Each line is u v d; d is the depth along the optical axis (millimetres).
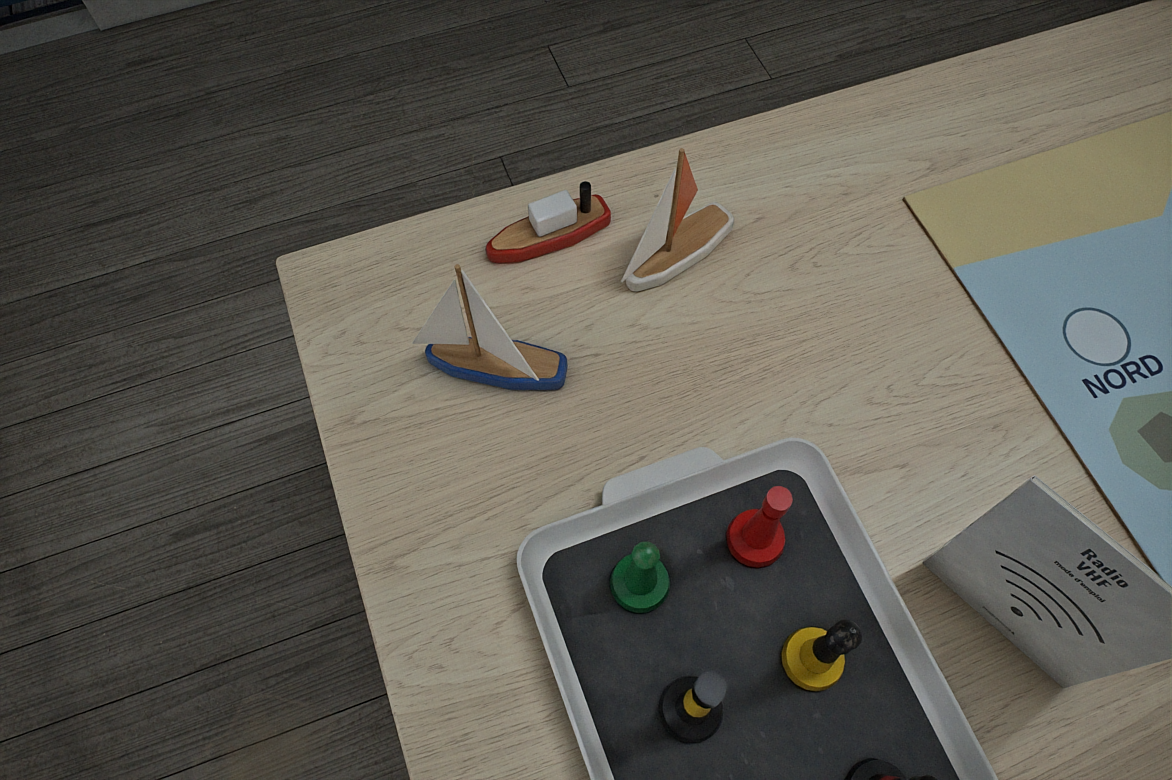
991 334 858
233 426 1627
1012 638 717
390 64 2052
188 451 1604
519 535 767
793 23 2109
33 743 1374
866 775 656
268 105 1995
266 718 1392
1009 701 701
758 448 767
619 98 1998
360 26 2112
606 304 876
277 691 1411
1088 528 552
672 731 677
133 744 1374
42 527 1539
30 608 1473
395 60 2058
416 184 1887
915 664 701
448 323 779
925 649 687
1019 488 581
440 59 2059
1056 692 704
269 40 2093
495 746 689
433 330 796
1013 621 699
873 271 893
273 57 2066
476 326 773
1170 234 906
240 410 1642
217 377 1675
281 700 1405
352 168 1908
